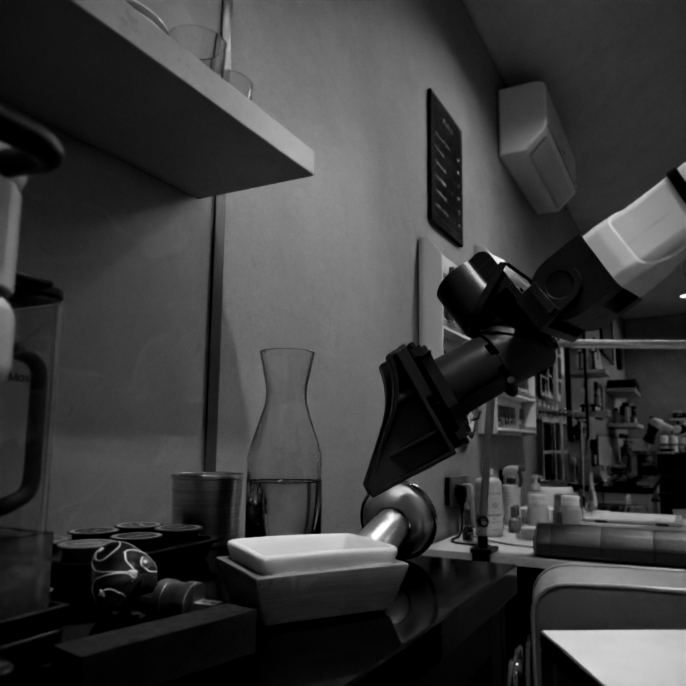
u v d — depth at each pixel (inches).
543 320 21.26
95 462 30.28
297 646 16.14
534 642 38.77
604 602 36.86
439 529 71.18
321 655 15.49
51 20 21.74
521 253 117.54
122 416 31.89
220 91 27.43
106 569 18.61
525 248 120.94
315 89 51.46
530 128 103.63
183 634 14.08
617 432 264.00
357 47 59.00
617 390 229.91
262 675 14.14
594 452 171.10
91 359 30.41
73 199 30.03
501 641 26.22
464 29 91.46
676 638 21.39
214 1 40.41
